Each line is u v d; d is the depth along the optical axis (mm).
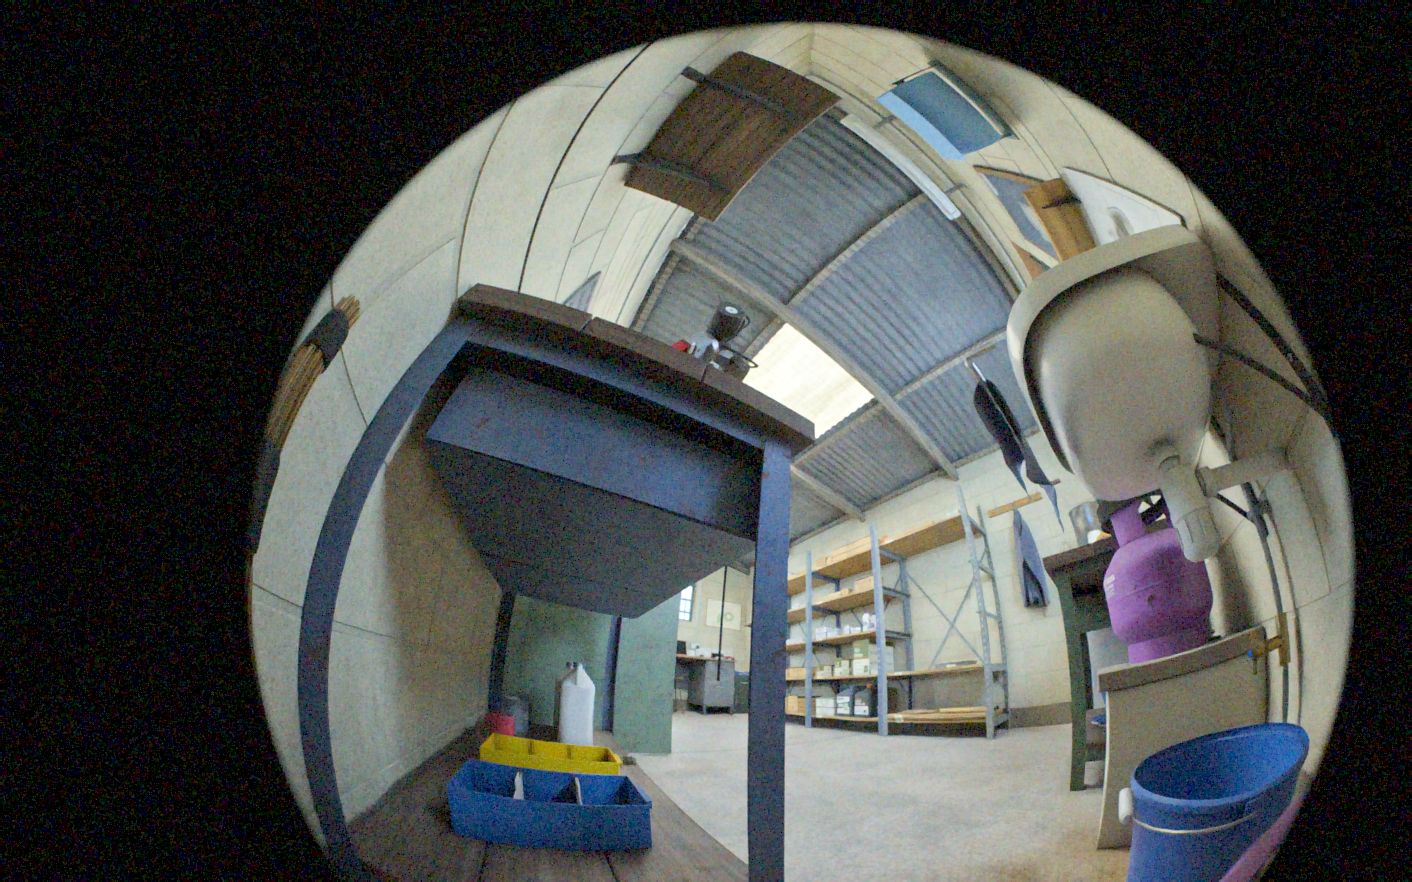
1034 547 2078
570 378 345
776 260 1474
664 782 1059
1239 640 213
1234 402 140
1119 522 546
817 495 3683
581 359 308
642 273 1170
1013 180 274
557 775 397
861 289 1602
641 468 386
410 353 128
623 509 386
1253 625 205
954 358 1885
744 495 487
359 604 147
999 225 660
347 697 99
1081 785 638
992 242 931
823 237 1306
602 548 503
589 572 622
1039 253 570
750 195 1044
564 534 447
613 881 231
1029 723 1891
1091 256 147
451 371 227
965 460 2750
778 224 1233
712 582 5070
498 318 214
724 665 4165
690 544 492
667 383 386
